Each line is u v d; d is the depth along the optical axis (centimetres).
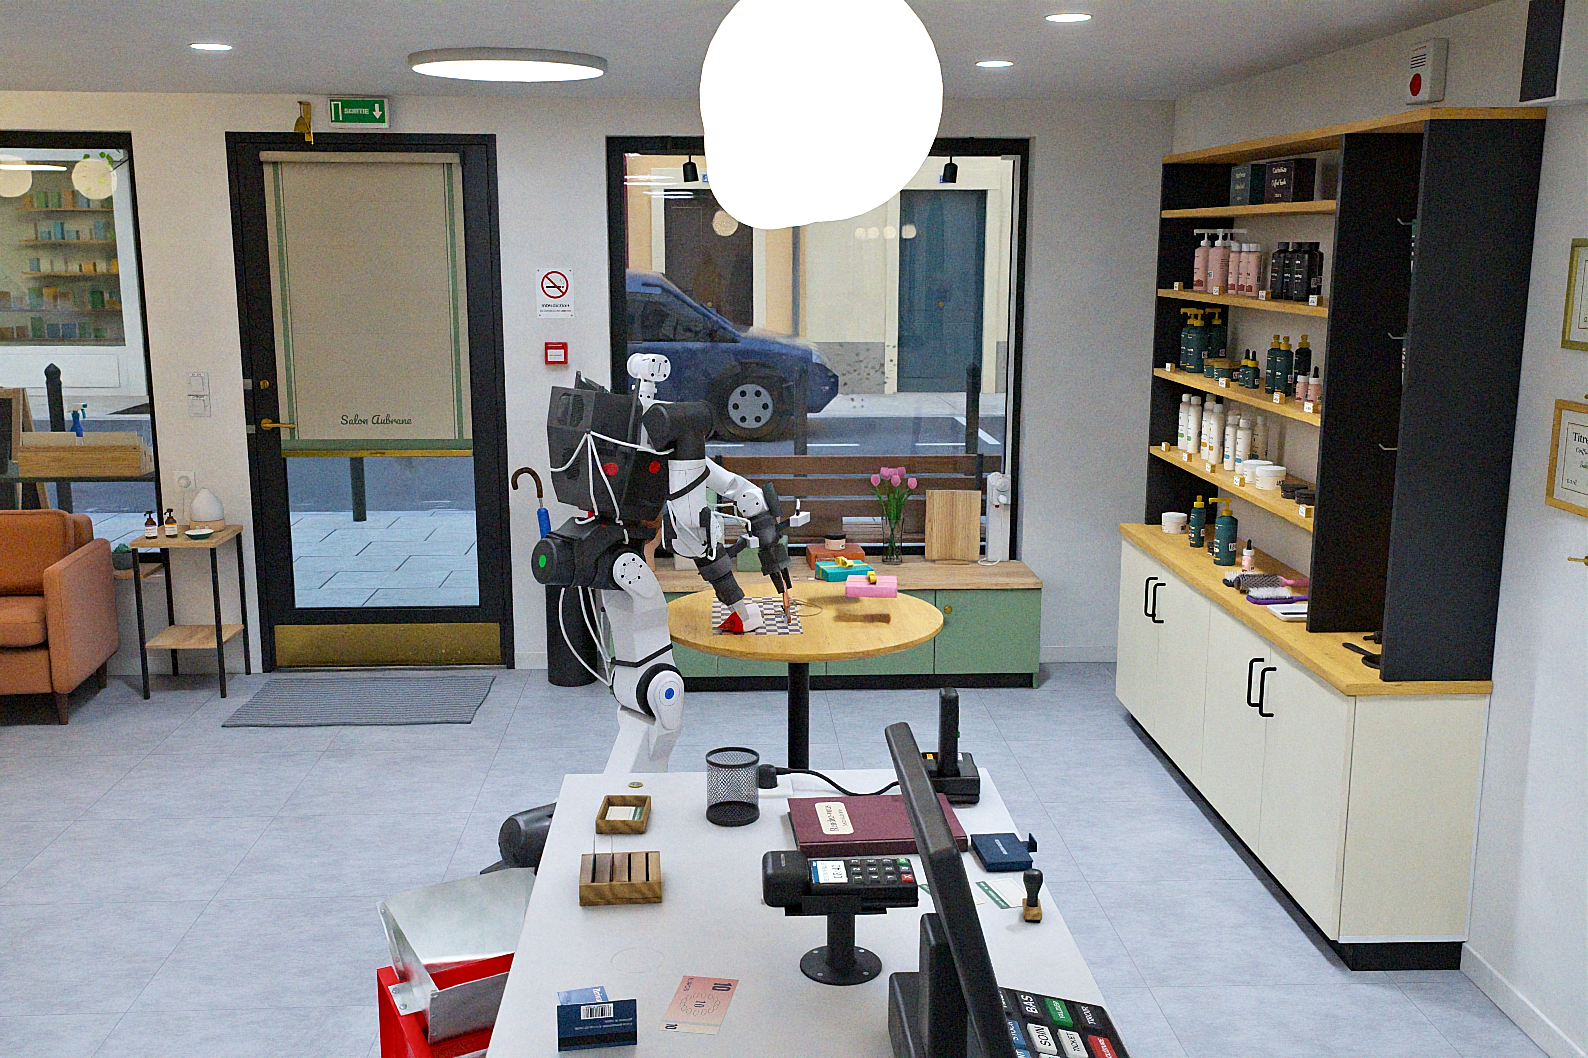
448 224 591.8
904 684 601.3
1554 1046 331.1
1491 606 353.8
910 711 572.6
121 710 573.8
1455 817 363.6
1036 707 577.8
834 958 181.3
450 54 436.0
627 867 204.2
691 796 238.2
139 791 490.3
